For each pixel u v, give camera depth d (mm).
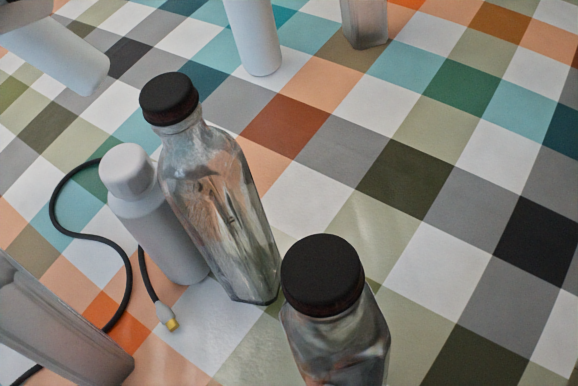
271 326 397
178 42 642
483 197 434
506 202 427
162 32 664
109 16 721
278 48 554
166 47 640
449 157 466
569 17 566
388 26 595
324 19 621
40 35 404
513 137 467
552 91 495
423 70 540
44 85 646
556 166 439
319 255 178
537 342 347
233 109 549
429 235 422
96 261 459
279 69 576
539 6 586
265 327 397
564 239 394
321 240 181
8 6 289
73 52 427
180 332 404
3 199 530
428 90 521
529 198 425
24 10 303
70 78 437
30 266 467
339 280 171
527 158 450
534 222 410
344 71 557
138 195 332
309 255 179
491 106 495
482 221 420
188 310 416
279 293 413
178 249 377
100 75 449
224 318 407
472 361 350
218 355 388
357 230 437
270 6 509
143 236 352
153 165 336
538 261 387
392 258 415
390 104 517
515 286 379
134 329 411
